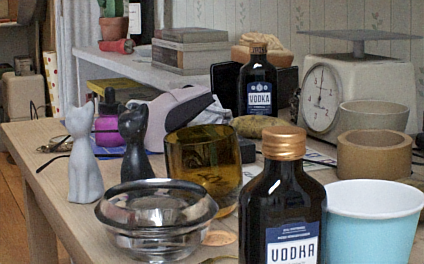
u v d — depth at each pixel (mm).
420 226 675
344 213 491
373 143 880
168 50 1544
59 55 2300
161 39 1588
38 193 864
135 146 739
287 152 468
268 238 472
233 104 1280
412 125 1029
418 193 530
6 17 4249
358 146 810
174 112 977
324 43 1343
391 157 797
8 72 4039
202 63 1486
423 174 857
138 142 739
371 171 803
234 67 1273
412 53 1101
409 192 543
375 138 878
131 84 2059
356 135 873
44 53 2527
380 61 993
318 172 881
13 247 2640
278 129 480
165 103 977
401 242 498
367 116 886
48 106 4157
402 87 1007
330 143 1033
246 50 1235
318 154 958
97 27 2277
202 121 1124
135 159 736
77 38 2260
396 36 988
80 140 768
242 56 1240
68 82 2276
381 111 972
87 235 673
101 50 2042
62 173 894
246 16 1637
